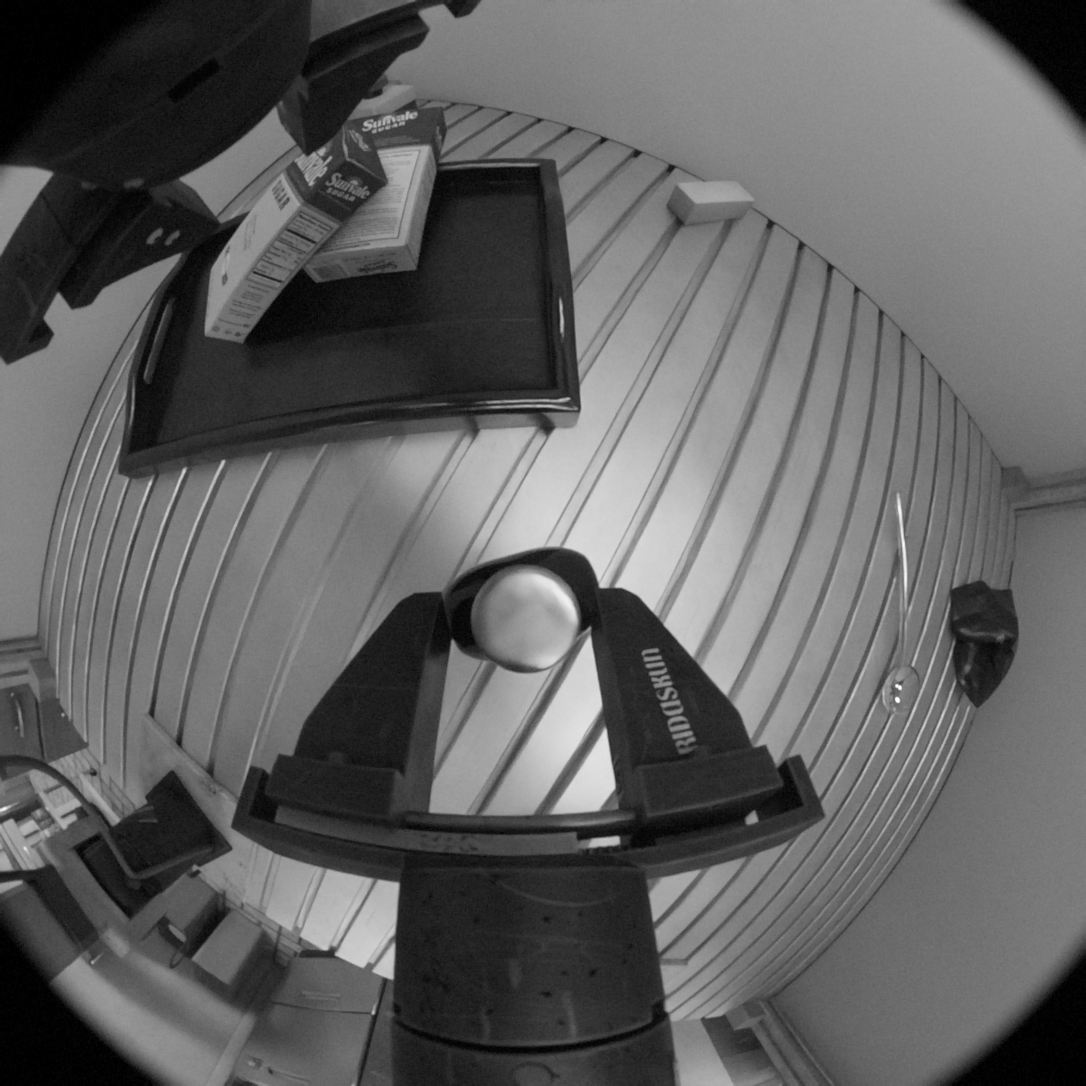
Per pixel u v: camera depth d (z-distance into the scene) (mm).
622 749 96
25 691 213
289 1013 425
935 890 183
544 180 244
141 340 191
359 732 91
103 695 200
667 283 276
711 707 100
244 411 232
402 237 211
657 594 258
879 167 157
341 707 97
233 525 232
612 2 106
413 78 237
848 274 299
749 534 267
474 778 238
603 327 280
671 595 267
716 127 220
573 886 52
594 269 271
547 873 53
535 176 260
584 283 269
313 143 78
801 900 253
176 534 226
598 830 84
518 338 254
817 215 257
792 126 175
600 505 258
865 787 267
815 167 205
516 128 280
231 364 232
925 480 295
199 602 225
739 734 92
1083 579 171
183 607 223
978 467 313
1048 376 165
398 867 62
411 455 249
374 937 214
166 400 223
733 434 271
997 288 158
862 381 292
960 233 149
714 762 79
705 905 245
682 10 97
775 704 265
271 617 232
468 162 239
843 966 204
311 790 69
